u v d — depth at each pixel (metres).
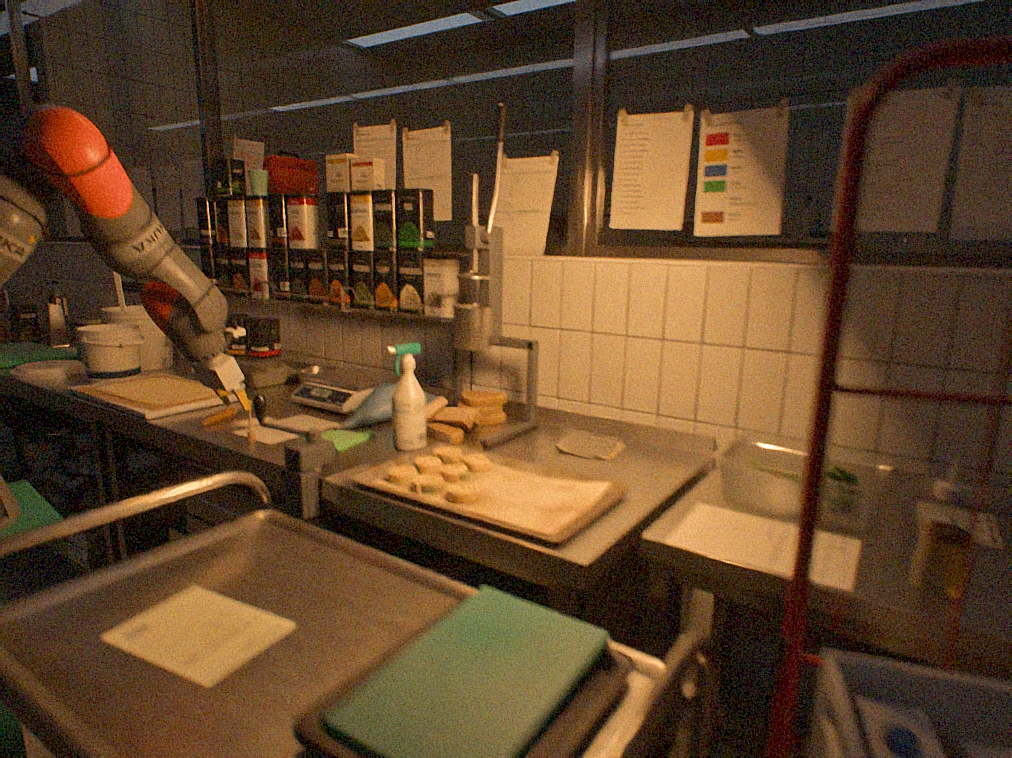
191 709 0.738
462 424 1.728
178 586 0.999
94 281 3.430
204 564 1.068
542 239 1.890
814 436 0.694
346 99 5.542
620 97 4.869
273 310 2.597
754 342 1.552
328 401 1.958
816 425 0.691
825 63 4.079
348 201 2.145
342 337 2.392
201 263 2.628
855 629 1.018
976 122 1.327
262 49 4.837
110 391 2.071
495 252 1.773
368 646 0.859
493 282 1.784
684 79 4.583
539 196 1.906
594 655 0.778
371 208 2.073
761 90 4.314
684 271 1.619
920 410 1.381
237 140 2.707
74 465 3.069
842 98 4.060
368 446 1.652
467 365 2.072
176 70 4.342
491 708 0.692
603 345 1.784
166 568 1.053
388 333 2.250
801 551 0.723
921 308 1.348
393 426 1.625
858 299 1.411
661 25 4.609
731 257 1.631
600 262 1.743
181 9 4.315
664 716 0.731
